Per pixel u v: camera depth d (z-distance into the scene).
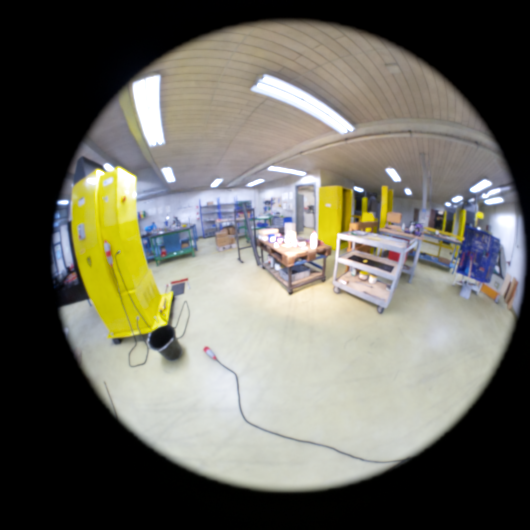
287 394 0.735
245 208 2.969
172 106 0.580
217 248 4.179
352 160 3.065
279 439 0.370
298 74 0.562
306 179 4.806
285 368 0.967
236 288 2.190
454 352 0.552
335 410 0.567
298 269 2.477
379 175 4.026
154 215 4.531
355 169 3.864
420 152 1.491
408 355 0.842
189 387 0.637
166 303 1.455
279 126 1.653
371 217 2.908
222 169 3.682
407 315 1.357
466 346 0.484
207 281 2.369
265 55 0.289
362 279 1.944
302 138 2.098
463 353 0.445
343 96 0.826
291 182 5.453
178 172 2.886
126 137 1.035
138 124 0.486
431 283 1.923
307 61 0.374
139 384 0.391
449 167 1.355
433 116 0.457
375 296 1.542
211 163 2.949
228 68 0.367
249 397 0.688
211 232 6.380
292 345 1.208
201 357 0.966
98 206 0.432
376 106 0.833
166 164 2.075
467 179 1.215
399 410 0.382
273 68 0.470
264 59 0.339
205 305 1.725
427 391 0.394
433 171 2.010
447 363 0.505
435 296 1.542
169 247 3.631
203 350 1.000
